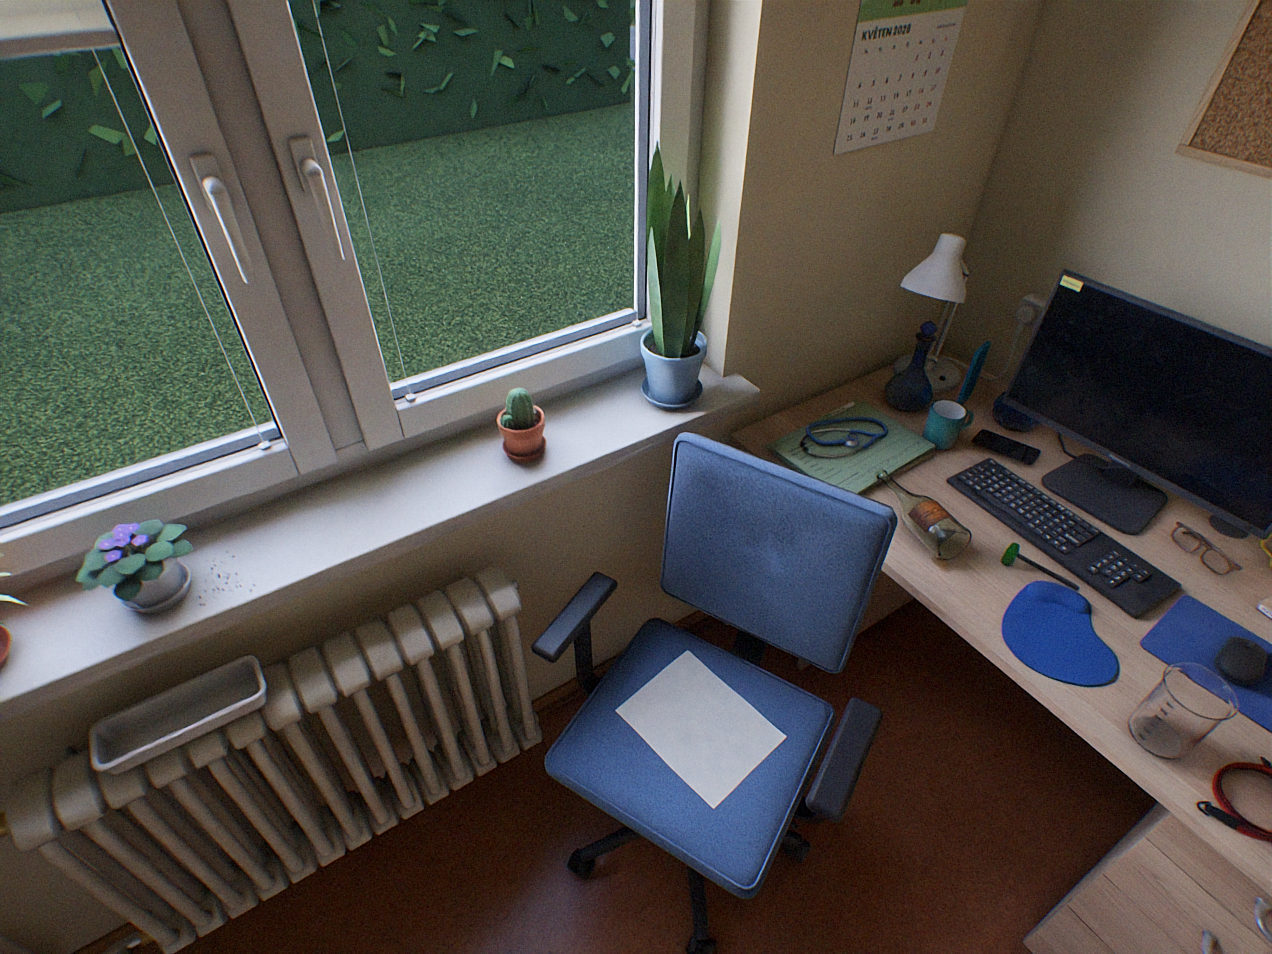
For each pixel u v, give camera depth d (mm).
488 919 1617
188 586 1169
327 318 1172
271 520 1292
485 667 1447
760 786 1371
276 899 1646
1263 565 1422
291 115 984
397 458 1421
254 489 1269
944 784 1852
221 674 1216
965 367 1921
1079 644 1276
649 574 1942
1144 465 1458
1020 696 2042
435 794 1626
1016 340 1807
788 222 1478
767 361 1701
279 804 1512
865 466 1612
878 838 1751
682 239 1283
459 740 1717
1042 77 1587
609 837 1662
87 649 1086
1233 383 1291
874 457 1635
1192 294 1496
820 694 2045
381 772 1775
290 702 1226
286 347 1159
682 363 1451
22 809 1082
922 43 1400
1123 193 1536
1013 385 1625
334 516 1300
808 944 1583
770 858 1292
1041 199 1684
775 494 1299
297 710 1227
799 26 1227
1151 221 1511
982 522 1509
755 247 1466
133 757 1101
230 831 1305
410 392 1375
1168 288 1529
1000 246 1810
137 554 1081
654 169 1321
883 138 1489
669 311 1389
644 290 1552
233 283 1062
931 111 1523
